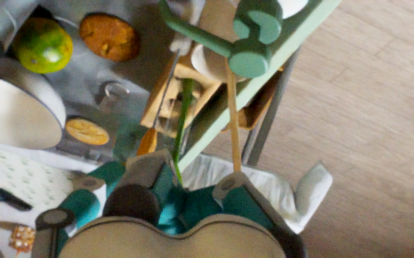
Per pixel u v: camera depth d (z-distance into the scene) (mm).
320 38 1681
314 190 1249
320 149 2237
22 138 891
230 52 343
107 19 658
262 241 153
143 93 793
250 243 151
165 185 190
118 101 829
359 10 1547
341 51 1709
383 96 1849
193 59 519
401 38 1601
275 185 1262
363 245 2985
